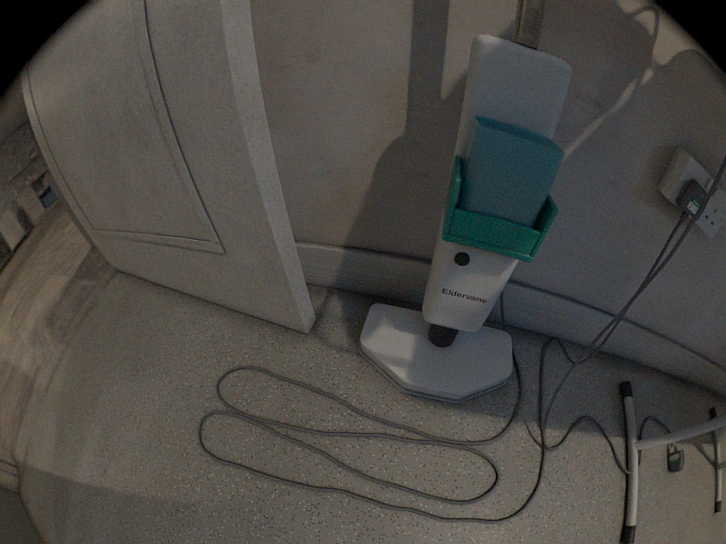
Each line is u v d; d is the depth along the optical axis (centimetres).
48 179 39.5
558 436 42.1
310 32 17.1
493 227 21.9
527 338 53.5
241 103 16.8
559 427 43.0
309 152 34.2
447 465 40.7
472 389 43.9
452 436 43.2
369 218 43.3
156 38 7.7
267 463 40.6
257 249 35.1
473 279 30.4
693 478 30.3
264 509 36.5
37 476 28.9
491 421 44.3
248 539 33.6
